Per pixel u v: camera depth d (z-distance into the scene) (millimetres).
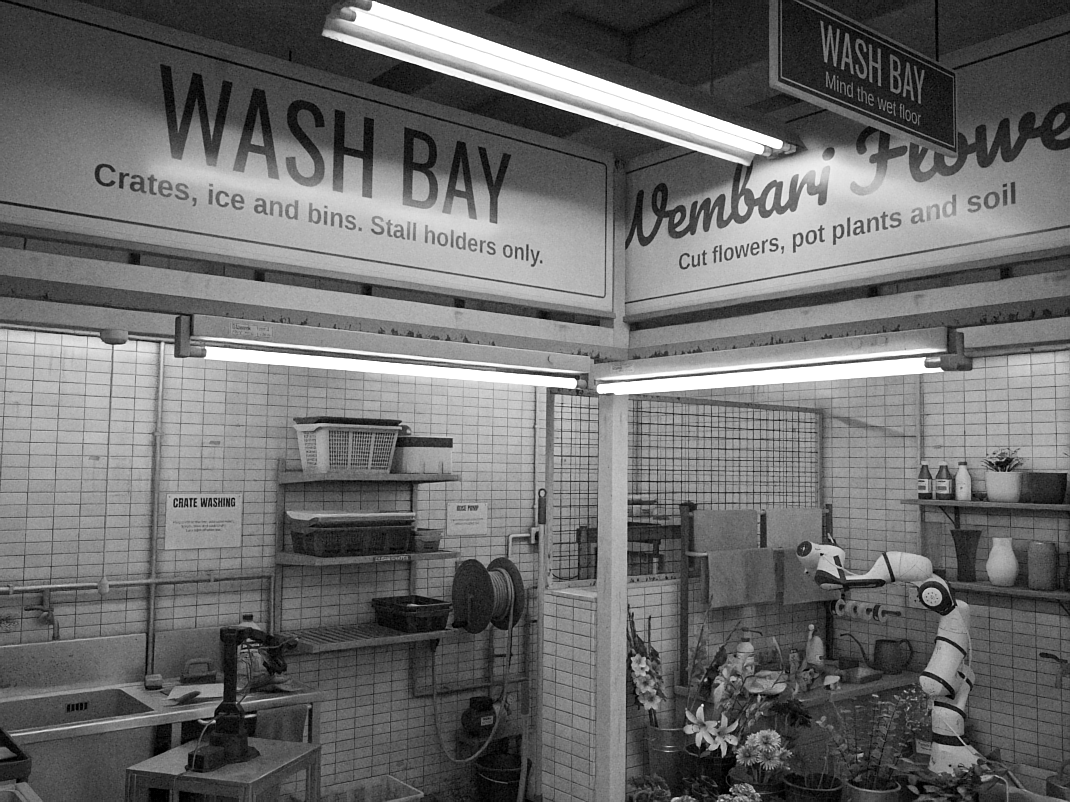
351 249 3005
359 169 3034
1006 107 2645
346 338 2540
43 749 3480
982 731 4363
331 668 4793
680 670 4253
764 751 3515
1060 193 2524
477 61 2480
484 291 3309
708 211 3452
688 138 3053
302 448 4582
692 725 3613
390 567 5018
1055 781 3849
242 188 2798
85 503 4132
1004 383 4368
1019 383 4316
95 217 2549
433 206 3196
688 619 4362
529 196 3445
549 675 3887
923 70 2387
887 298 2934
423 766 5088
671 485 5890
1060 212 2522
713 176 3442
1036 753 4180
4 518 3942
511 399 5541
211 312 2335
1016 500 4177
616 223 3749
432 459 4729
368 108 3062
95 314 2575
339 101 3001
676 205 3573
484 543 5385
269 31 3751
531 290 3433
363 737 4883
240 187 2795
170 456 4358
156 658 4263
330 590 4807
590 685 3700
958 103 2752
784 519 4694
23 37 2461
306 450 4554
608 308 3657
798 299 5248
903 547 4703
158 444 4293
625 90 2685
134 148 2618
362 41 2362
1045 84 2568
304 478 4439
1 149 2420
